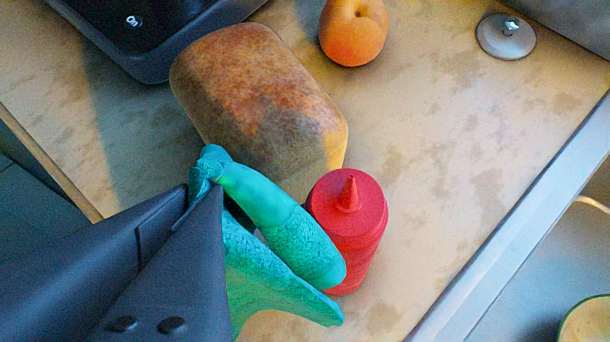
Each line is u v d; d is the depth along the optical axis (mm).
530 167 462
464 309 401
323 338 396
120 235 124
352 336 396
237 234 190
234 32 401
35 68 533
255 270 195
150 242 140
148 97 511
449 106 496
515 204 444
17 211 783
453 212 443
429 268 420
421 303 406
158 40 462
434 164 466
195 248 113
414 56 527
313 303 212
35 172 770
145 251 136
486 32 530
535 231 430
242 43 394
